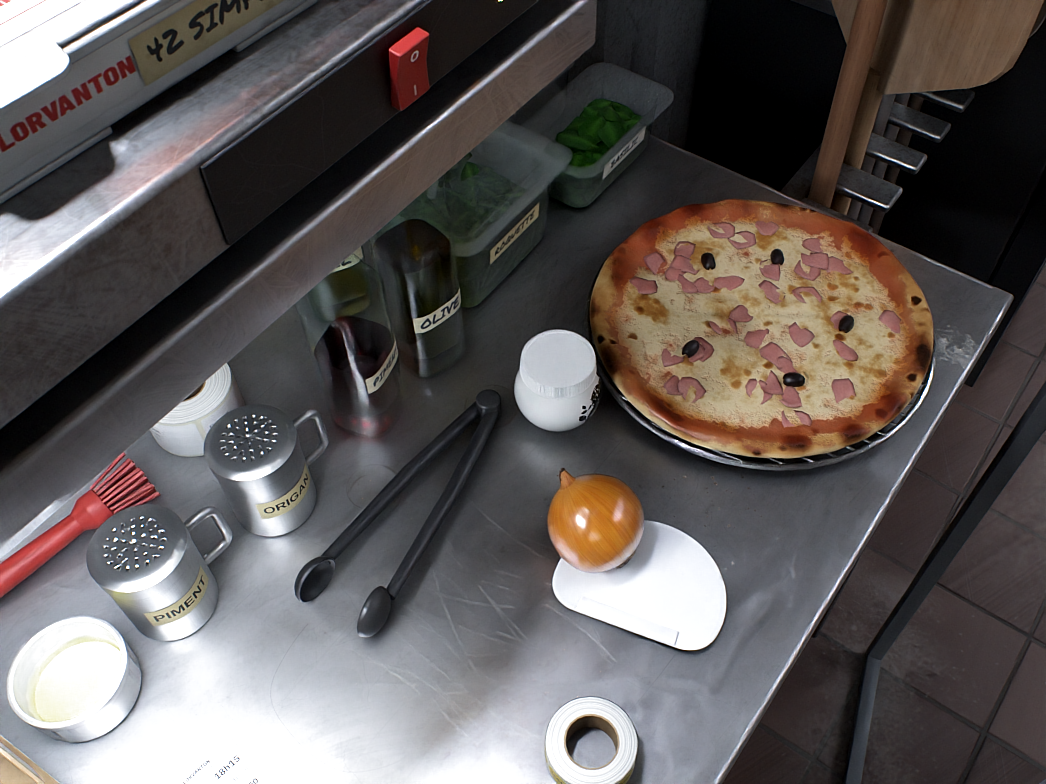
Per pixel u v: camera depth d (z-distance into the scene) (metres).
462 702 0.750
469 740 0.733
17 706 0.708
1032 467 1.927
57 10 0.347
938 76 1.054
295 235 0.425
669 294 0.951
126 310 0.371
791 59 1.595
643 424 0.875
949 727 1.636
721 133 1.784
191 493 0.860
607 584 0.801
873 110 1.171
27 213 0.346
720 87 1.717
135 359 0.385
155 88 0.375
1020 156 1.471
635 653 0.771
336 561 0.820
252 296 0.419
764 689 0.753
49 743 0.736
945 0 1.011
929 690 1.673
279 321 0.974
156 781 0.719
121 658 0.728
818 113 1.632
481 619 0.789
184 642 0.781
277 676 0.764
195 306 0.401
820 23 1.521
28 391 0.351
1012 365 2.073
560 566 0.813
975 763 1.602
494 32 0.476
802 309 0.937
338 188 0.440
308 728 0.740
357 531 0.811
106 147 0.366
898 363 0.898
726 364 0.900
